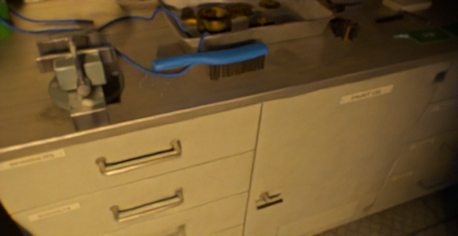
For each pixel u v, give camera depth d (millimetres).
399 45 921
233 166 927
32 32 901
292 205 1186
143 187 852
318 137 980
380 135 1095
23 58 825
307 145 987
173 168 846
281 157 979
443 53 898
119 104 713
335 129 985
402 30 983
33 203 757
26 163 680
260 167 974
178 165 845
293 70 821
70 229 856
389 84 939
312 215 1292
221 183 957
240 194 1027
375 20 1024
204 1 1049
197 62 736
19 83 755
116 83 734
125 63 822
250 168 960
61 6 1031
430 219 1578
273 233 1272
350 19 1024
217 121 796
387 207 1507
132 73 794
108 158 750
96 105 578
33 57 830
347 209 1357
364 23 1008
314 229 1381
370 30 977
